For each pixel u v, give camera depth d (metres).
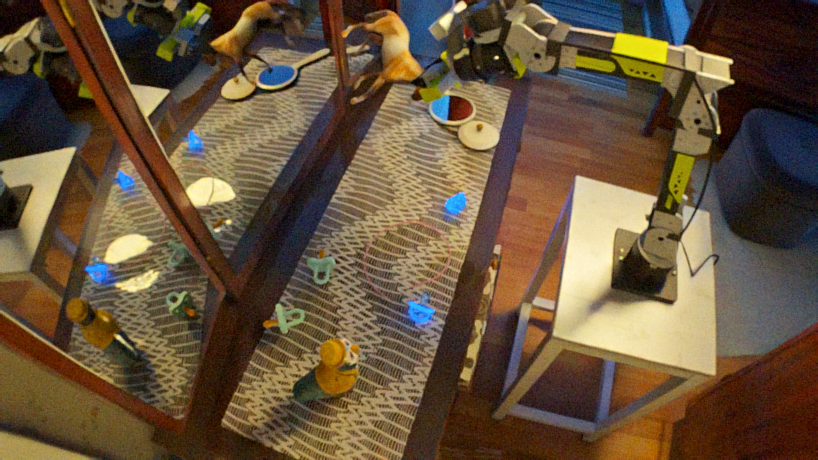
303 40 0.805
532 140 2.094
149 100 0.486
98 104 0.413
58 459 0.415
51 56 0.331
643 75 0.556
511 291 1.654
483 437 1.361
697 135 0.579
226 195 0.705
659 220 0.732
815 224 1.530
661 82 0.553
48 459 0.390
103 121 0.421
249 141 0.729
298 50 0.799
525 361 1.501
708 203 1.865
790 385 0.805
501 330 1.568
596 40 0.596
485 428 1.377
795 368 0.805
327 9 0.857
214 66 0.586
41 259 0.348
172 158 0.557
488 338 1.553
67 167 0.375
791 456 0.732
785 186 1.436
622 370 1.465
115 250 0.463
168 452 0.775
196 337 0.667
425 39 1.923
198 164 0.614
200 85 0.570
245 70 0.660
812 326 0.790
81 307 0.407
